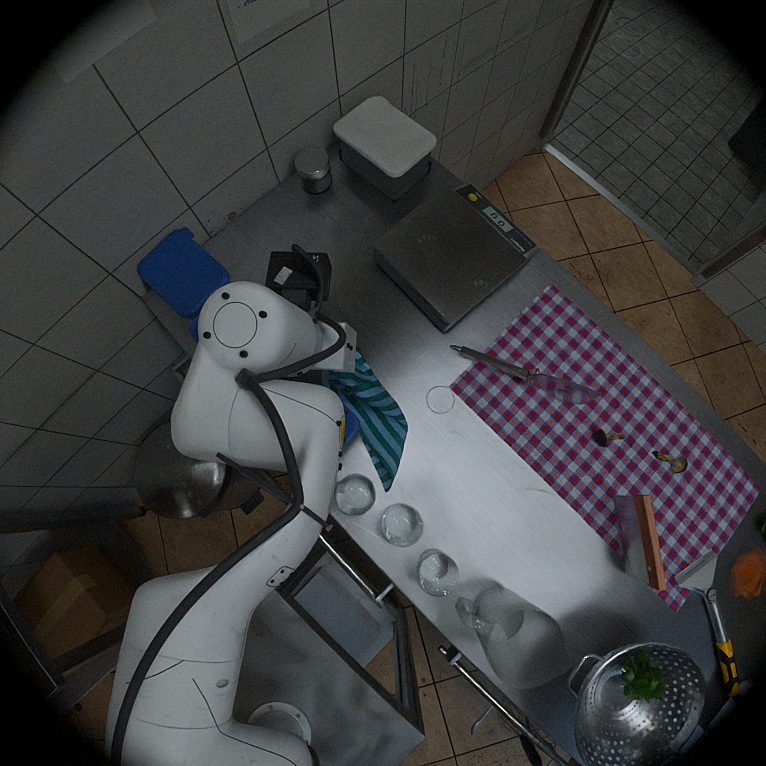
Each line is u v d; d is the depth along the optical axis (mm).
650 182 1989
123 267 758
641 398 798
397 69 904
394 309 839
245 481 1419
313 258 454
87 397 940
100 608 1087
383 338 824
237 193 846
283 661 737
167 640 235
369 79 867
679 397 802
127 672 228
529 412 789
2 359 671
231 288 312
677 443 778
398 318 834
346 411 346
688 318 1814
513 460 770
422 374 807
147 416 1215
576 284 857
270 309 310
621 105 2114
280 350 320
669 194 1975
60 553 1137
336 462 323
